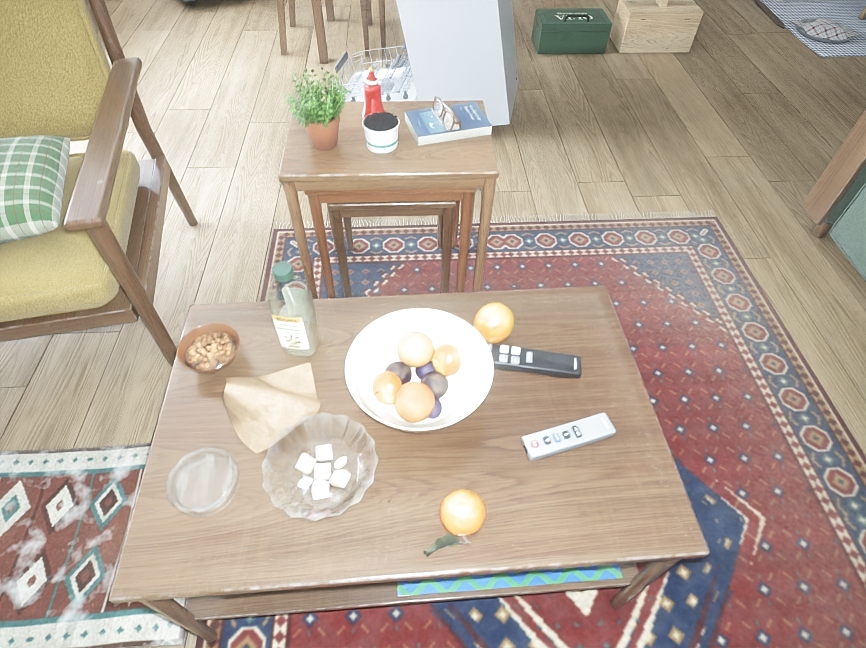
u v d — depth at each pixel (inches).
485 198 53.58
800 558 48.42
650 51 113.84
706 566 47.85
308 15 123.52
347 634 44.03
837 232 71.36
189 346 39.78
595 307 44.57
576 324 43.37
